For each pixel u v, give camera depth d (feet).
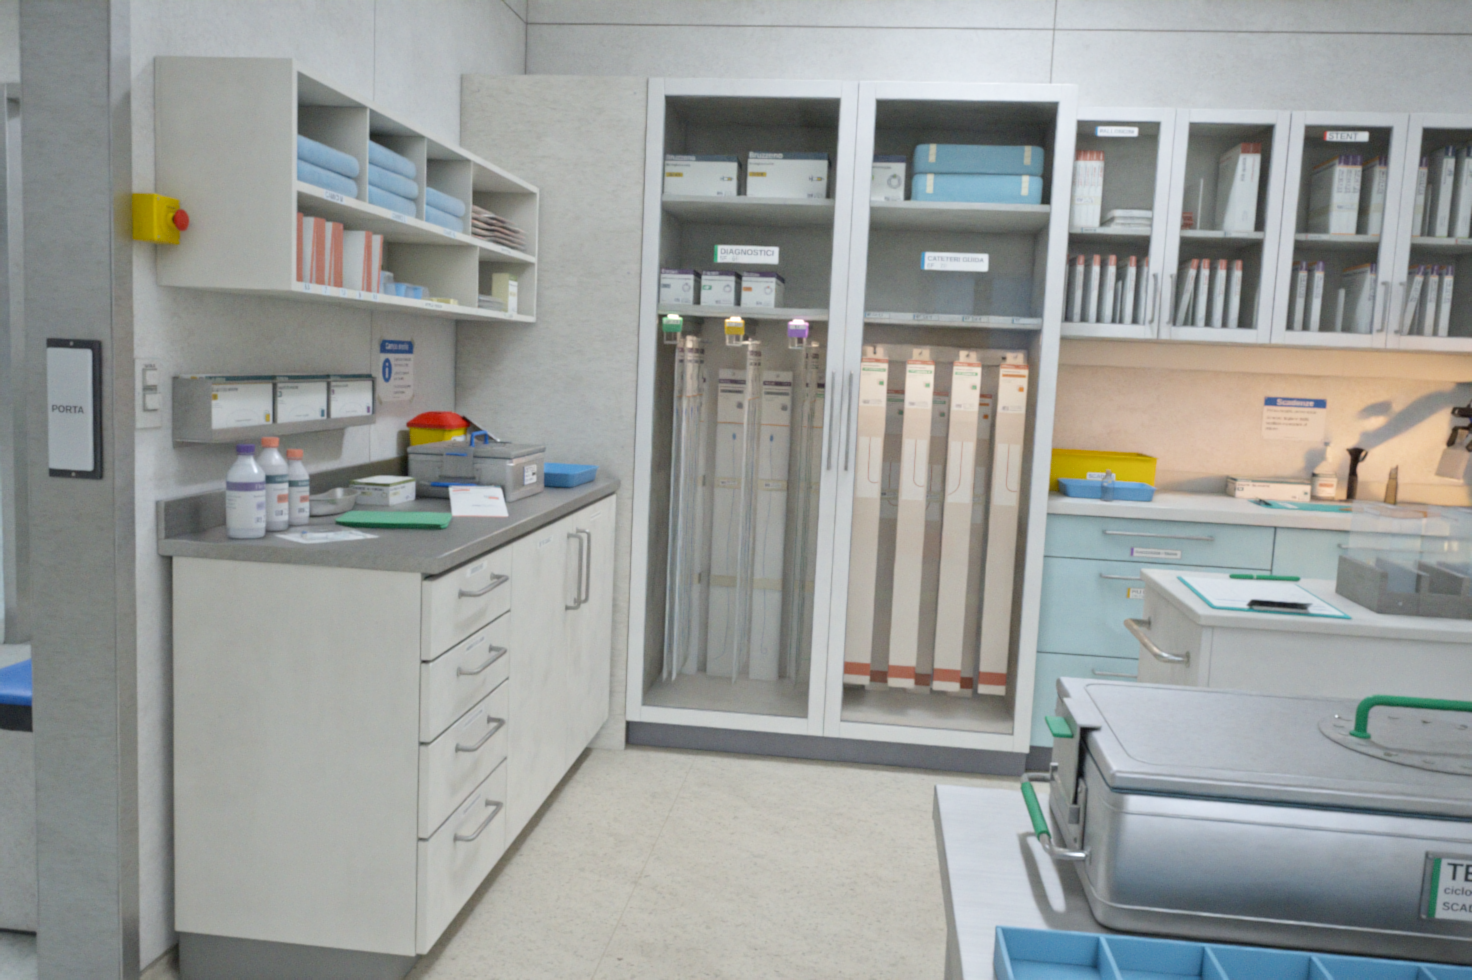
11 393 15.719
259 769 7.616
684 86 12.061
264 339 8.704
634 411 12.482
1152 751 3.161
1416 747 3.275
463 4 12.297
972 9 13.765
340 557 7.381
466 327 12.610
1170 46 13.544
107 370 6.986
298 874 7.658
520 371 12.587
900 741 12.486
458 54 12.238
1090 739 3.281
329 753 7.545
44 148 6.891
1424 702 3.322
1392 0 13.213
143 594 7.422
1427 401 13.600
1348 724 3.469
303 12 8.997
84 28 6.787
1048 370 11.909
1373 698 3.340
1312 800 2.943
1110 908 3.041
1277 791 2.951
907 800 11.768
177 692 7.630
